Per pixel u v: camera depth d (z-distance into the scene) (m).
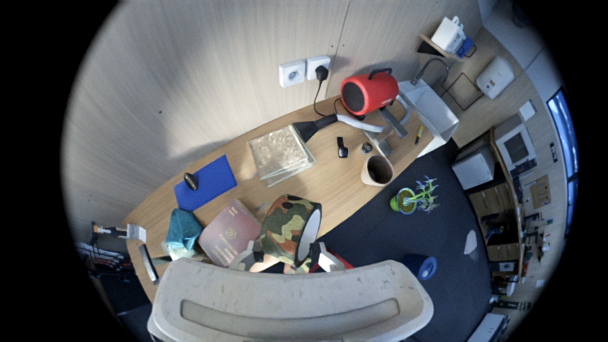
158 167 0.343
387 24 0.393
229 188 0.469
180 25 0.112
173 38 0.124
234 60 0.285
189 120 0.332
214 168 0.486
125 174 0.214
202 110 0.343
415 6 0.306
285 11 0.230
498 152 0.971
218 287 0.059
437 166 1.785
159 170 0.356
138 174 0.272
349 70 0.587
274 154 0.538
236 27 0.207
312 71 0.448
